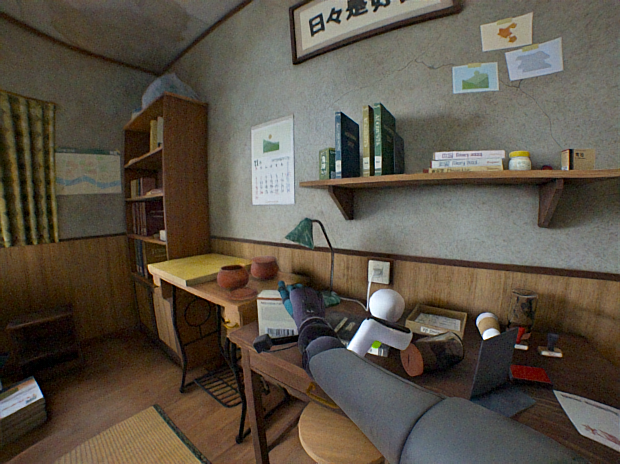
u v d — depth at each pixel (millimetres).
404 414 163
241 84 1308
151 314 1684
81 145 1528
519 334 546
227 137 1414
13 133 1165
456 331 625
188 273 1063
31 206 1255
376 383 218
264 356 627
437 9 689
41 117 1254
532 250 641
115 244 1805
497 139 669
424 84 775
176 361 1558
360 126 932
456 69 705
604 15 487
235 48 1318
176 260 1332
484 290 732
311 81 1039
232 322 840
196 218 1510
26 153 1214
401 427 156
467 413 133
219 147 1468
